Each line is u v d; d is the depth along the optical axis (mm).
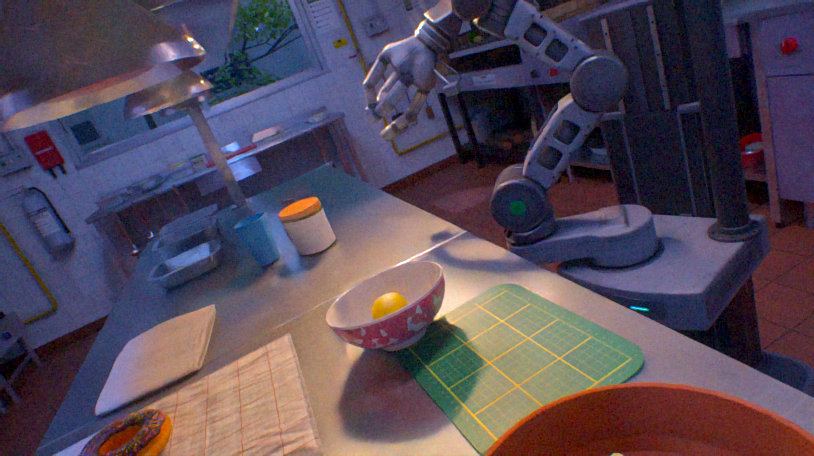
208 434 570
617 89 851
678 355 433
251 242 1035
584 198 3067
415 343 589
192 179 3439
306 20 4207
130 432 598
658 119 1003
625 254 944
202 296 1025
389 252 885
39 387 3381
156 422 576
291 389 595
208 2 702
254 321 818
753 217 961
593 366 453
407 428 469
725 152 865
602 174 3316
